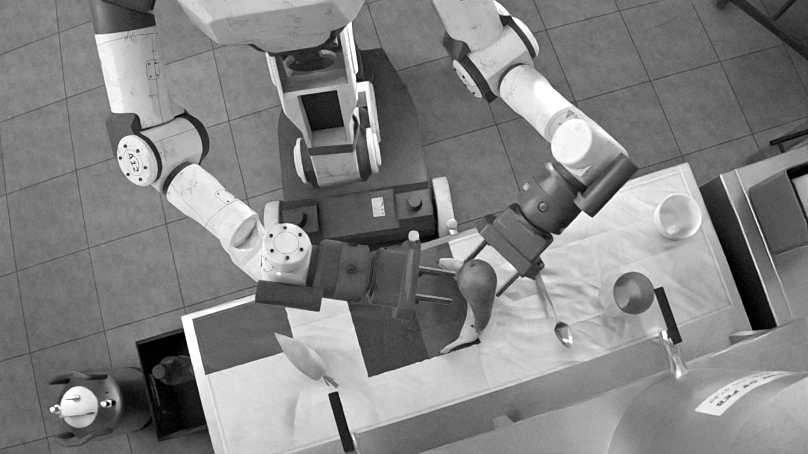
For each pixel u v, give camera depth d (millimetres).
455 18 909
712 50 2143
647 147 2063
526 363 1040
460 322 1056
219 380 1039
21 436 1870
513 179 2044
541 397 1028
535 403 1026
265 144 2082
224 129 2096
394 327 1056
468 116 2094
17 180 2067
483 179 2045
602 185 814
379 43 2159
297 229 849
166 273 1988
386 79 1945
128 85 826
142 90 836
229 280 1981
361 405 1028
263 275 887
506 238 899
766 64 2130
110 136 862
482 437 816
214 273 1986
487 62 959
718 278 1066
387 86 1940
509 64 967
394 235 1848
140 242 2012
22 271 1994
